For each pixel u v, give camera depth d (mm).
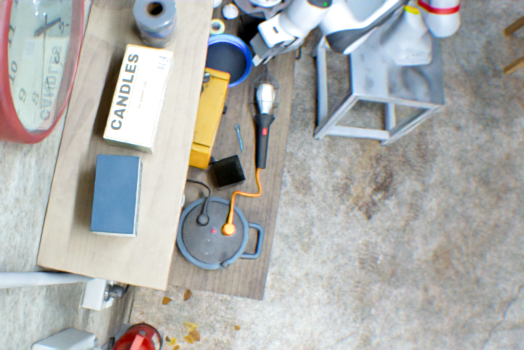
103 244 742
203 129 1290
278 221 2273
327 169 2264
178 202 732
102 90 770
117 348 1596
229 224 1372
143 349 1579
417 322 2108
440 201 2154
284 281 2237
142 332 1524
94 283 1148
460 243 2113
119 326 1961
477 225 2107
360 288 2175
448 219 2137
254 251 1452
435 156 2182
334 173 2256
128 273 731
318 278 2213
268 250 1446
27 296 744
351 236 2210
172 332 2288
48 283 775
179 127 745
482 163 2135
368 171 2231
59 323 972
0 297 633
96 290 1145
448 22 1255
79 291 1107
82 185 757
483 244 2091
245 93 1510
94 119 766
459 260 2105
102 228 689
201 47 754
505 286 2047
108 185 694
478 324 2050
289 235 2258
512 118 2130
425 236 2149
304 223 2253
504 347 2013
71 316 1069
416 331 2103
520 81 2142
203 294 2287
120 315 1929
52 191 763
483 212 2108
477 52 2196
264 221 1458
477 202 2119
